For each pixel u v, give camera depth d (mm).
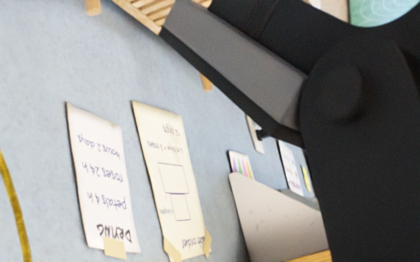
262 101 58
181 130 805
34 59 498
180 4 79
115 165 582
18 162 429
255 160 1233
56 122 504
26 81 475
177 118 802
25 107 462
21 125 448
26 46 491
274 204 949
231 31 66
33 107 474
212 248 794
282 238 935
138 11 623
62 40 561
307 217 926
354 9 1128
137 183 629
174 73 882
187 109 887
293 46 63
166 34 80
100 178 544
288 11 65
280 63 57
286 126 56
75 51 582
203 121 950
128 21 759
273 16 67
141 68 752
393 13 1195
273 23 67
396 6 1160
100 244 505
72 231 472
